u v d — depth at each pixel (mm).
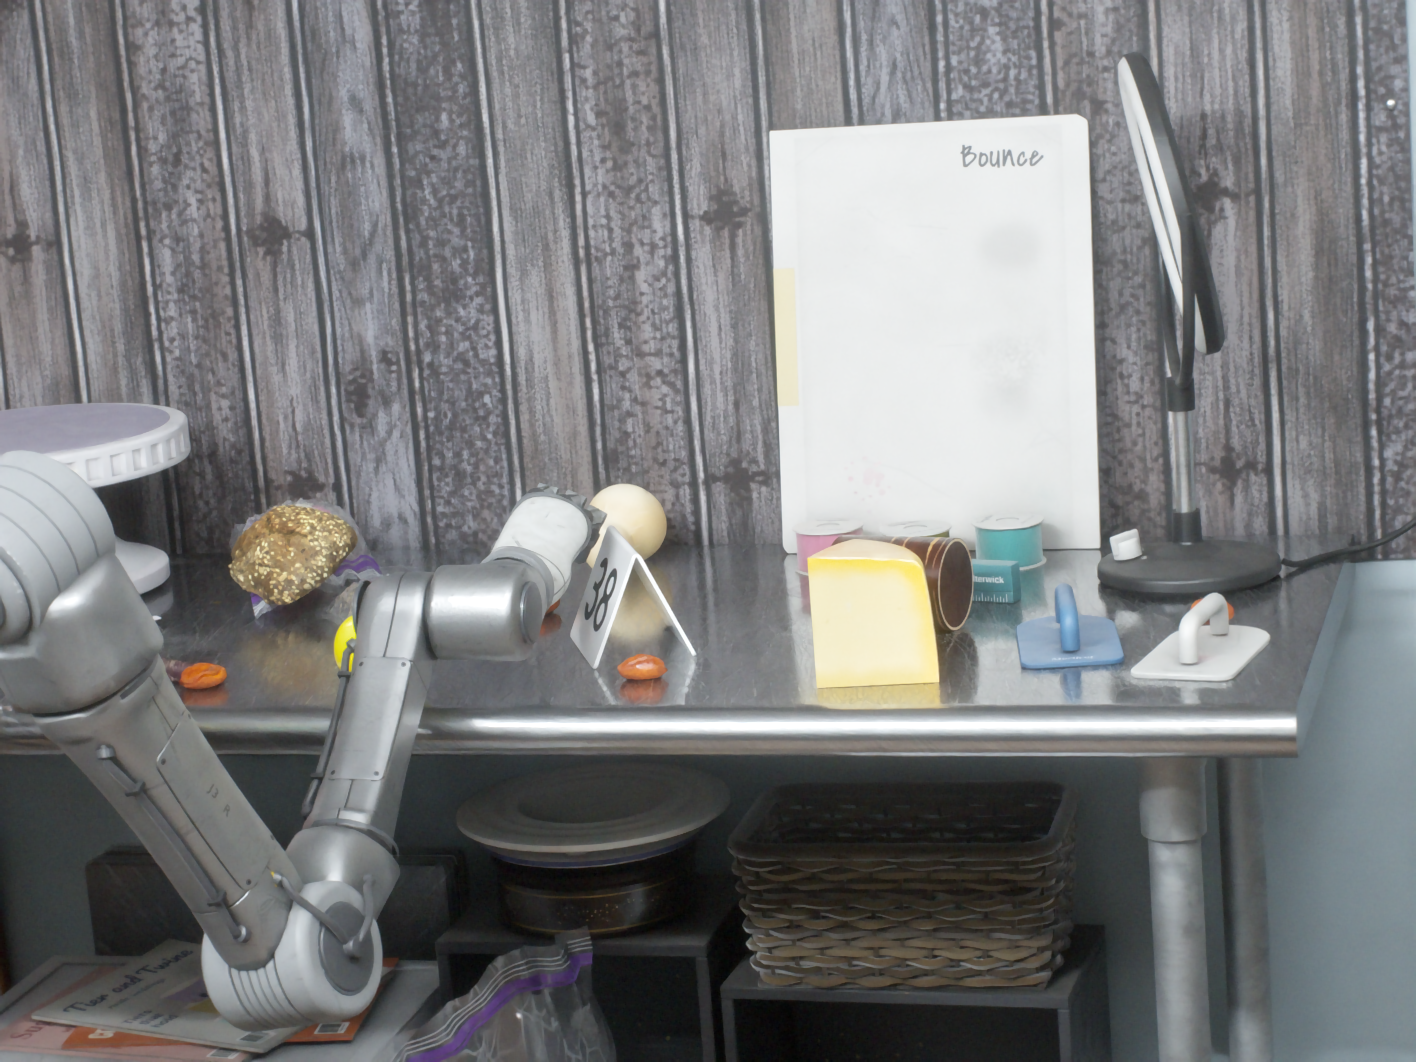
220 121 3124
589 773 3040
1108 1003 2962
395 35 3058
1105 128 2891
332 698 2586
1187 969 2465
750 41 2964
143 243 3176
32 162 3190
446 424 3129
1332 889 2992
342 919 2264
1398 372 2869
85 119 3165
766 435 3041
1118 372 2936
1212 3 2843
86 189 3181
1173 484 2944
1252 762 2874
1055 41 2887
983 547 2859
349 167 3098
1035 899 2769
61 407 3166
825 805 2981
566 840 2839
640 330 3053
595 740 2487
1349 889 2988
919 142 2931
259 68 3101
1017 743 2394
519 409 3106
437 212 3085
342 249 3118
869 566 2473
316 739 2552
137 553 3065
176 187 3153
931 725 2411
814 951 2828
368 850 2336
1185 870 2450
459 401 3120
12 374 3245
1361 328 2870
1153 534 2960
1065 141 2893
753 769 3125
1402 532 2797
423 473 3146
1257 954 2909
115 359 3212
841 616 2484
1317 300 2875
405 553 3125
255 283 3151
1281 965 3022
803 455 2977
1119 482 2958
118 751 2133
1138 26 2864
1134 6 2861
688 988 3087
